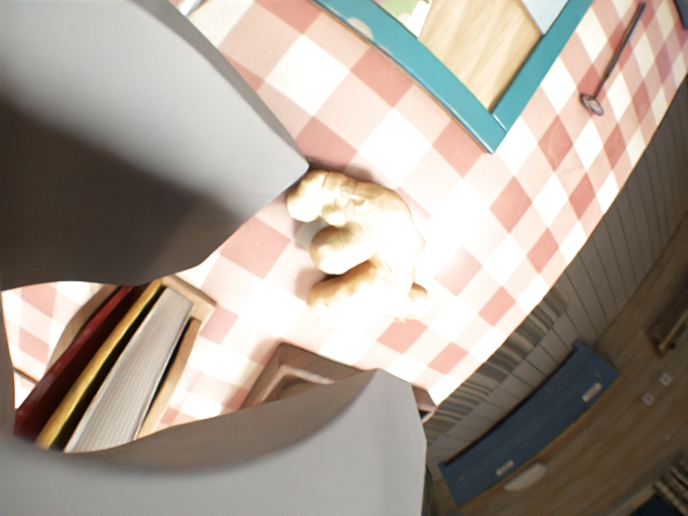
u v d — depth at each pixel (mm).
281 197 165
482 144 165
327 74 140
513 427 1688
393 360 240
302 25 125
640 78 167
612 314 1672
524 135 175
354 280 168
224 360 207
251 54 127
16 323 155
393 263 158
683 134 1107
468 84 150
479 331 249
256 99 53
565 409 1455
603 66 158
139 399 94
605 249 1328
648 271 1591
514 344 1453
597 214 223
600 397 1296
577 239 229
